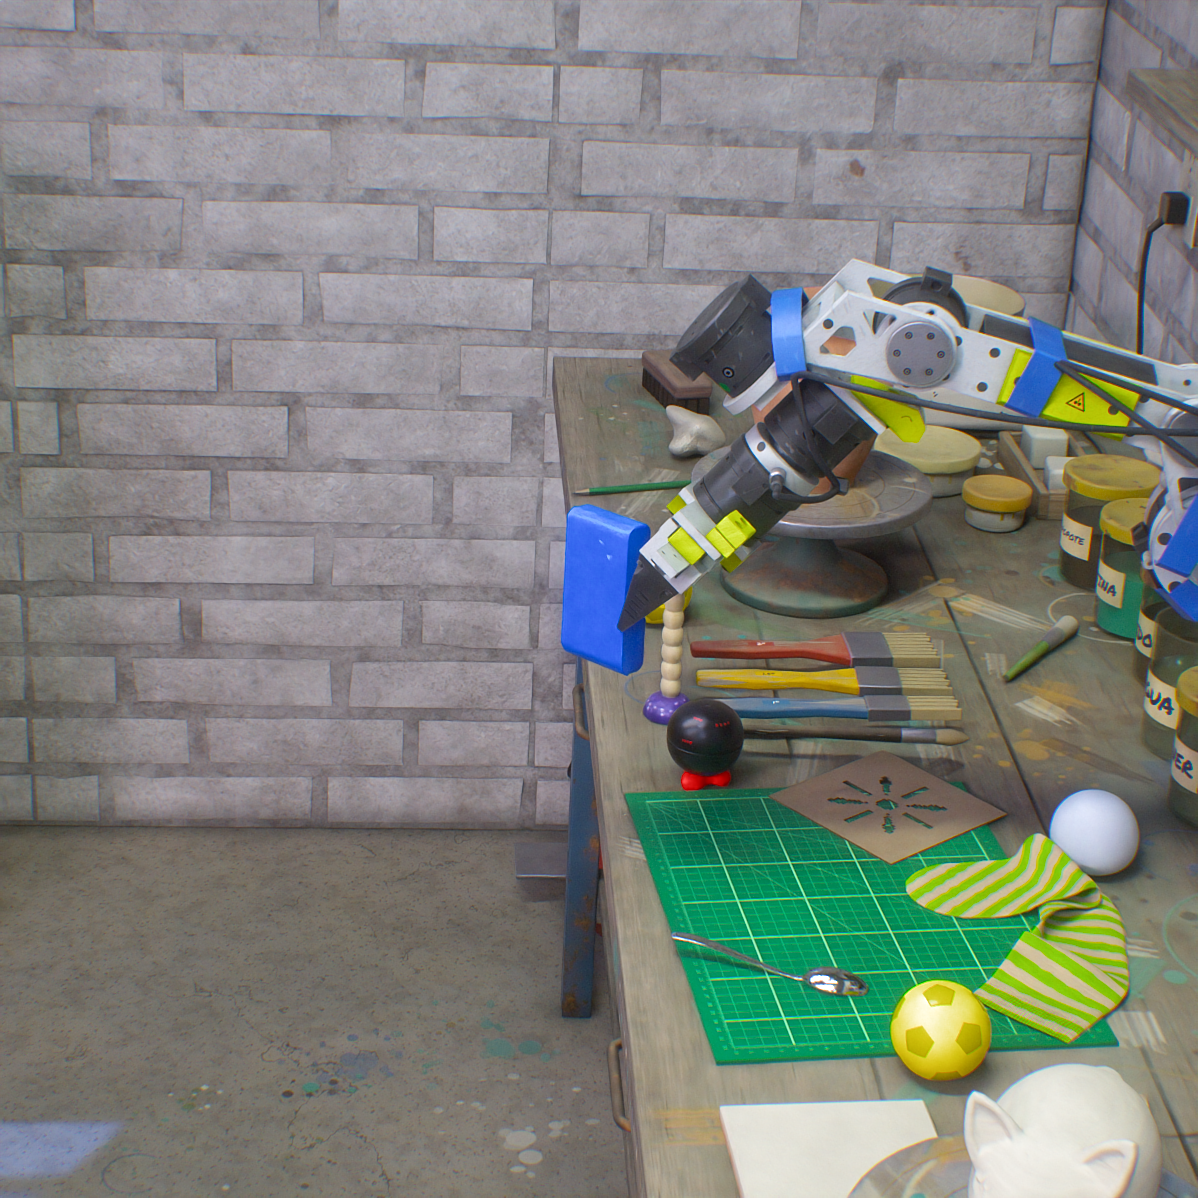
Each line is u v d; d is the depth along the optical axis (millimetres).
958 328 1596
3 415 3337
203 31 3144
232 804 3596
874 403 1640
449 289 3297
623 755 2014
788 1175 1510
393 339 3324
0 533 3408
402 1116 3002
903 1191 1349
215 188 3228
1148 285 2982
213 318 3297
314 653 3507
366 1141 2955
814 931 1777
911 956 1753
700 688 2131
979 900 1822
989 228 3299
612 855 1868
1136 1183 1249
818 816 1926
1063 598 2338
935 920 1798
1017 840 1916
